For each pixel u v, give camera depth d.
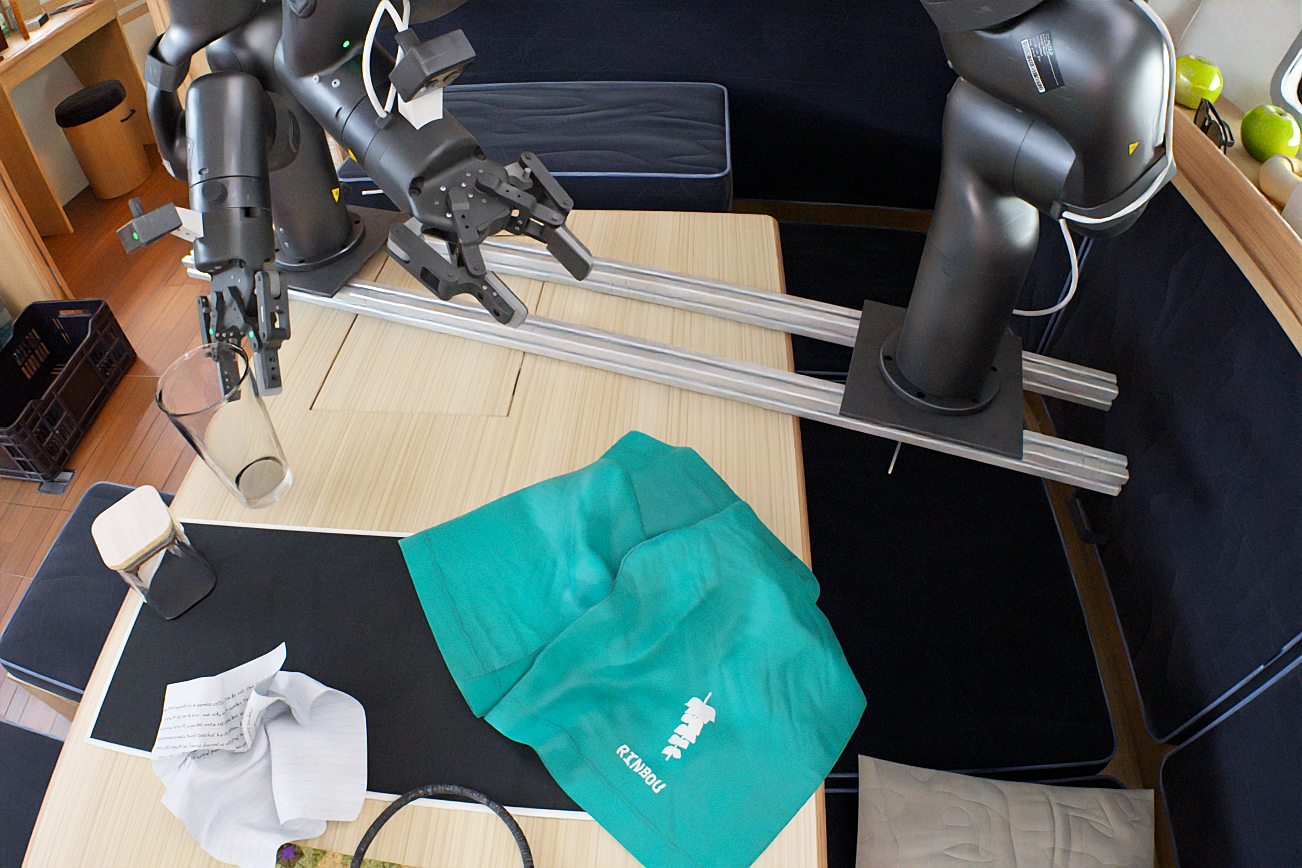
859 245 1.451
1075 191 0.455
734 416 0.736
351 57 0.480
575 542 0.591
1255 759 0.557
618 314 0.842
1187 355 0.730
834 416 0.719
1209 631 0.662
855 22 1.213
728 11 1.219
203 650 0.554
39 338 2.005
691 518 0.653
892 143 1.388
